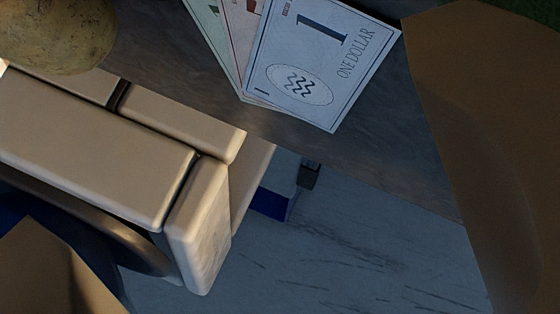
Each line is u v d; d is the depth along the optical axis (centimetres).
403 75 40.6
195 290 90.6
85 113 68.0
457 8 12.6
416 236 180.8
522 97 9.5
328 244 179.3
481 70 10.5
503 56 10.6
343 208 182.2
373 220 181.5
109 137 67.4
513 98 9.5
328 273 177.2
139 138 67.5
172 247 70.4
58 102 68.3
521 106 9.3
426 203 56.2
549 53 10.1
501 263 12.3
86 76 69.1
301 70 44.6
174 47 50.1
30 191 68.8
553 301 7.1
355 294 175.9
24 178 68.8
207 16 44.0
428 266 178.6
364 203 182.7
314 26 39.4
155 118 68.2
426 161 49.4
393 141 48.8
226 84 52.0
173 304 173.5
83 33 42.8
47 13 41.1
